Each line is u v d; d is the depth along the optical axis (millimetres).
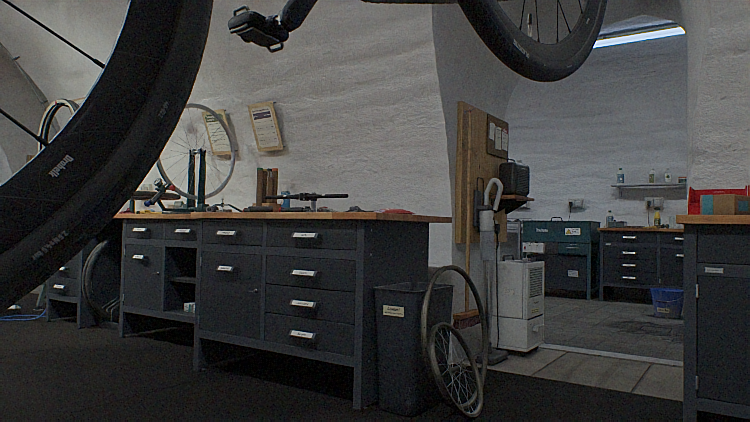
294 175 3812
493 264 3507
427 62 3038
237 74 3796
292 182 3844
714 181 2459
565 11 3721
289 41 3436
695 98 2447
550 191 7278
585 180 7031
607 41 5206
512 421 2249
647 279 6026
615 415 2349
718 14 2291
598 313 5276
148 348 3443
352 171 3536
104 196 397
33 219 370
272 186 3714
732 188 2422
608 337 4074
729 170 2420
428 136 3186
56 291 4234
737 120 2364
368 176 3473
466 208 3217
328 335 2439
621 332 4280
